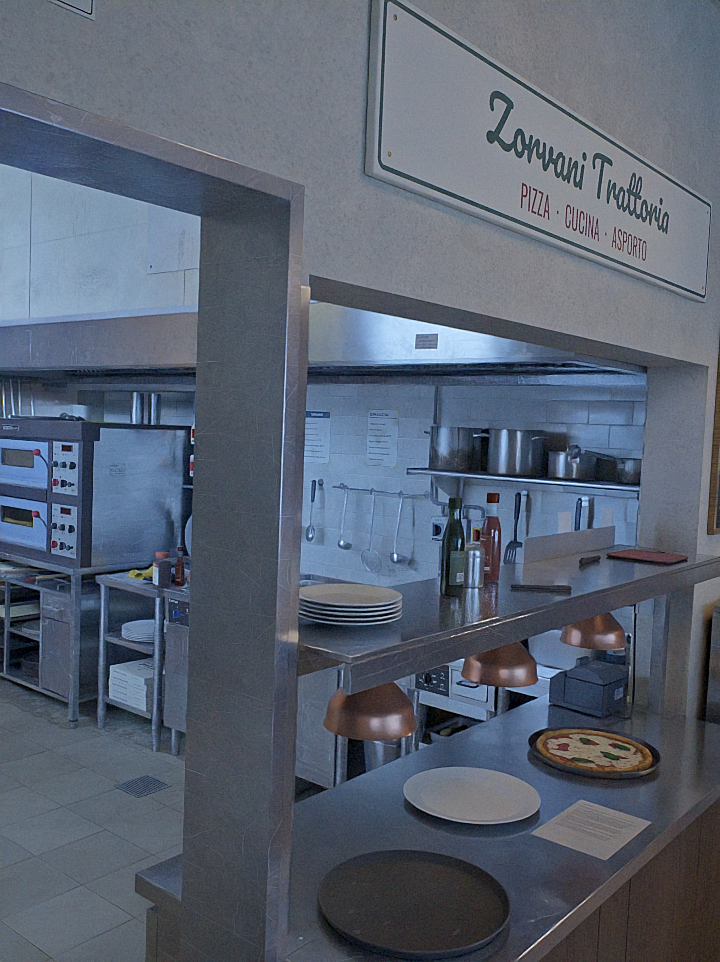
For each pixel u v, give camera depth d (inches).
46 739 192.40
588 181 80.11
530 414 159.35
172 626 182.82
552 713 111.55
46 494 206.22
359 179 57.28
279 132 51.57
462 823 79.35
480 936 61.47
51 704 215.61
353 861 70.36
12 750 185.37
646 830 79.45
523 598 75.89
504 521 163.26
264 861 55.23
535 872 71.05
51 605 203.70
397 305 66.75
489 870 71.06
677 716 112.40
